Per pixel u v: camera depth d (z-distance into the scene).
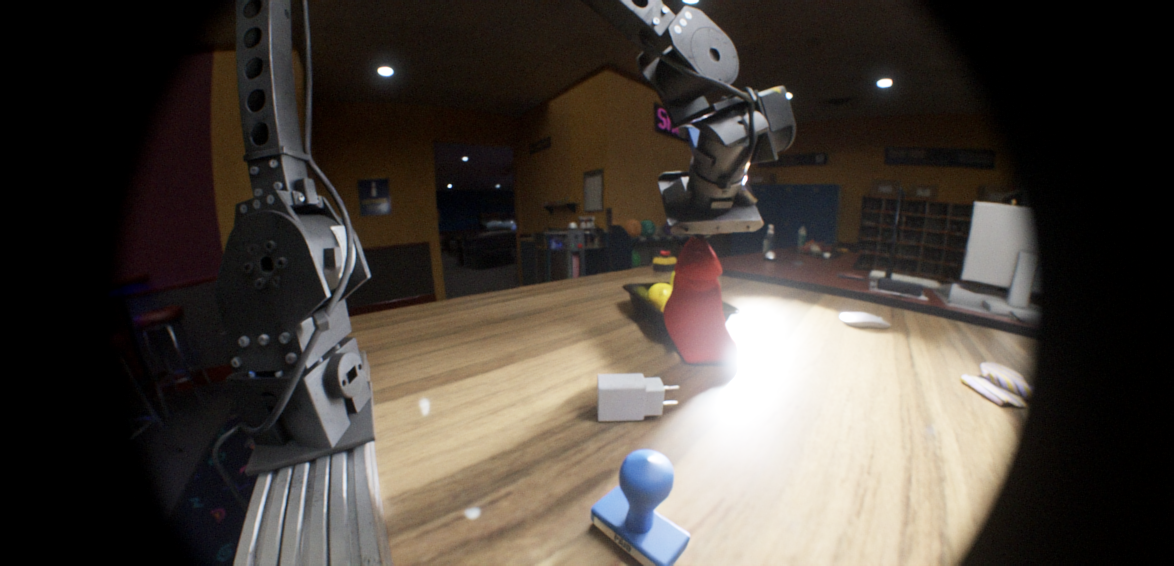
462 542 0.159
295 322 0.164
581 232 1.926
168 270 1.351
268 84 0.135
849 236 3.613
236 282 0.145
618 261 3.247
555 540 0.165
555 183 3.879
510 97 3.565
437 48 2.210
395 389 0.342
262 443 0.173
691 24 0.193
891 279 0.733
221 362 1.718
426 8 1.636
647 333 0.522
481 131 4.060
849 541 0.129
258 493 0.136
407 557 0.143
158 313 1.090
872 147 3.052
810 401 0.287
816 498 0.169
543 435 0.270
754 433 0.252
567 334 0.527
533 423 0.288
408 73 2.570
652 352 0.445
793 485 0.185
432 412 0.301
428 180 3.779
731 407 0.296
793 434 0.241
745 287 0.865
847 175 3.443
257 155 0.144
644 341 0.487
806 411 0.271
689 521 0.172
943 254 2.409
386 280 3.715
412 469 0.219
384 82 2.661
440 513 0.180
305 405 0.174
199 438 1.083
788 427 0.252
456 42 2.165
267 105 0.139
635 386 0.275
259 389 0.164
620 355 0.439
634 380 0.283
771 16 1.642
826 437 0.228
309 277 0.161
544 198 4.159
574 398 0.332
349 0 1.339
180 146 1.234
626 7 0.191
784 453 0.220
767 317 0.581
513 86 3.245
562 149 3.621
